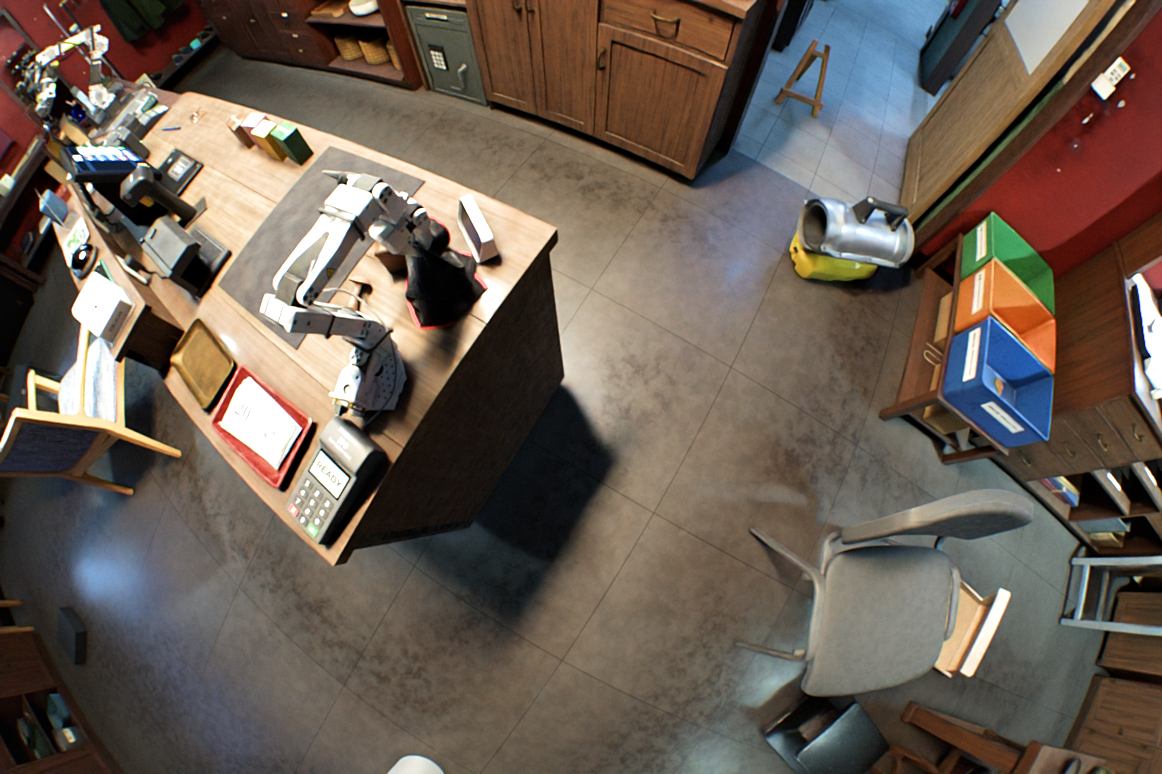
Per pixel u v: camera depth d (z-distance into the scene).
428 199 0.687
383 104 1.955
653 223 1.712
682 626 1.313
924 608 0.869
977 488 1.407
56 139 0.833
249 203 0.704
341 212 0.391
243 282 0.649
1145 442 0.645
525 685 1.258
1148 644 0.730
